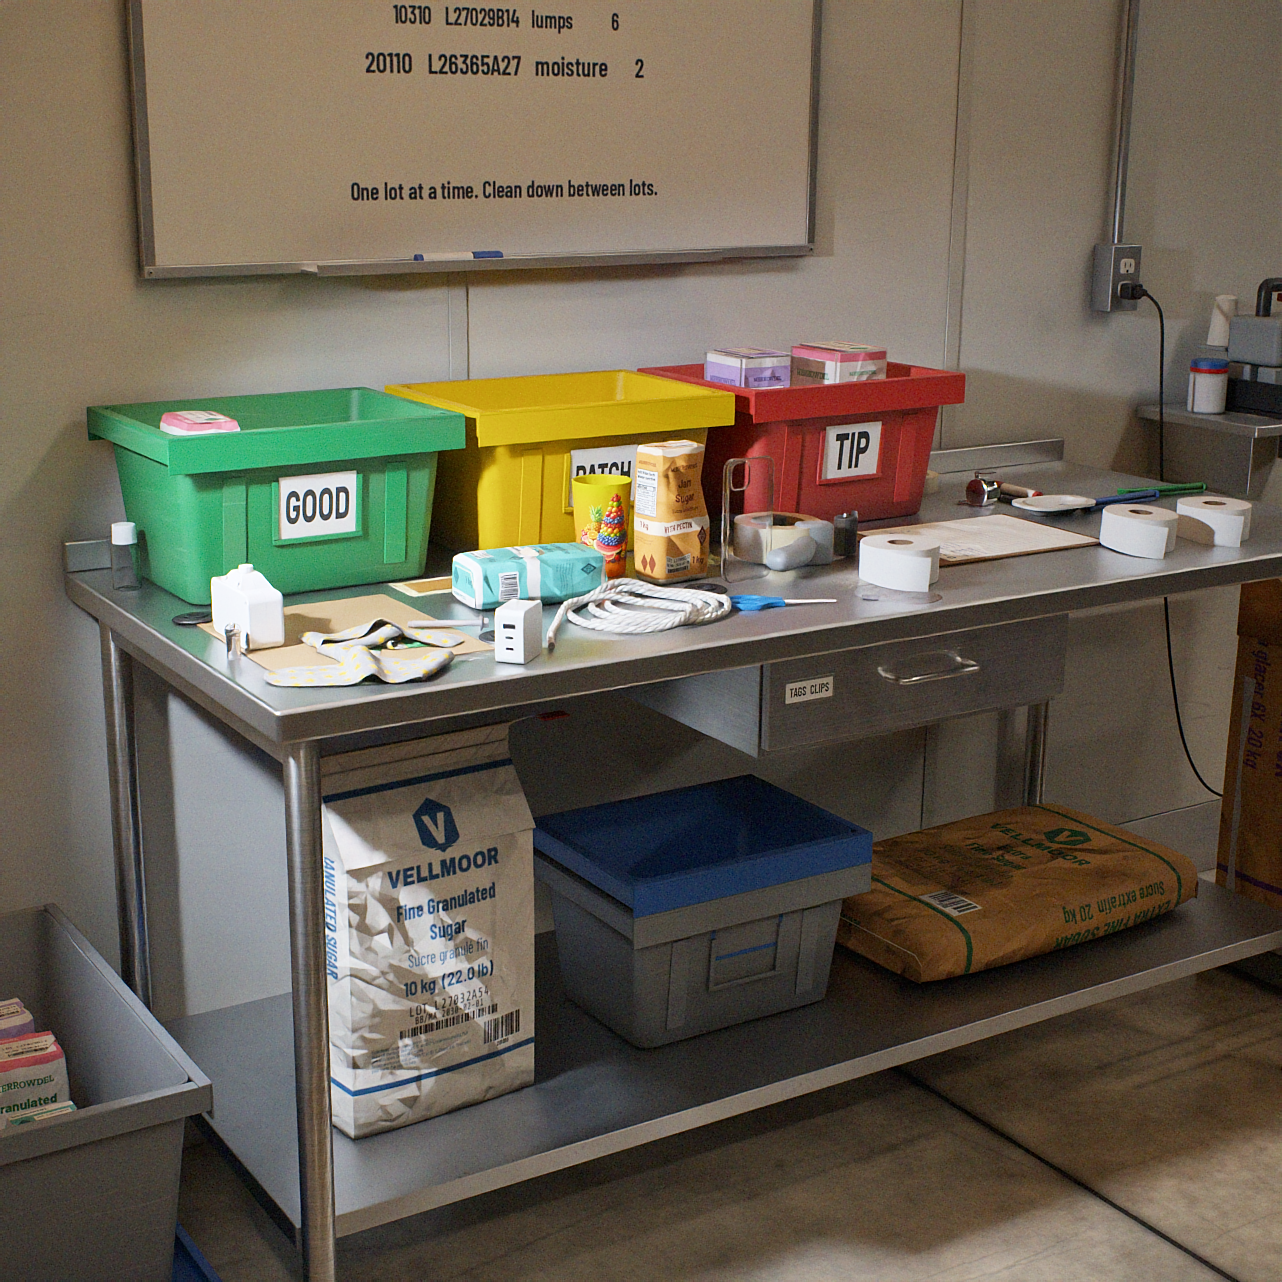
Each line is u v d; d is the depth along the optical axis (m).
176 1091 2.162
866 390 2.889
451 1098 2.541
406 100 2.740
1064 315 3.508
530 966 2.574
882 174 3.225
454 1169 2.413
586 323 2.994
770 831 2.979
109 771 2.689
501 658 2.213
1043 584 2.612
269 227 2.677
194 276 2.634
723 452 2.902
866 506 2.984
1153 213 3.567
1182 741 3.705
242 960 2.929
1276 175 3.713
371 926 2.416
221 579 2.304
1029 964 3.009
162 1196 2.213
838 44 3.122
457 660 2.228
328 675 2.151
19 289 2.538
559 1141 2.481
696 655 2.302
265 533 2.468
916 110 3.233
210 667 2.196
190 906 2.864
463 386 2.854
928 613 2.480
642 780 3.246
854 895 3.022
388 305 2.815
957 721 3.595
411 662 2.195
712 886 2.667
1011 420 3.498
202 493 2.405
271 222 2.677
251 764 2.864
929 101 3.242
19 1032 2.530
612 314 3.015
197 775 2.823
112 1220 2.188
